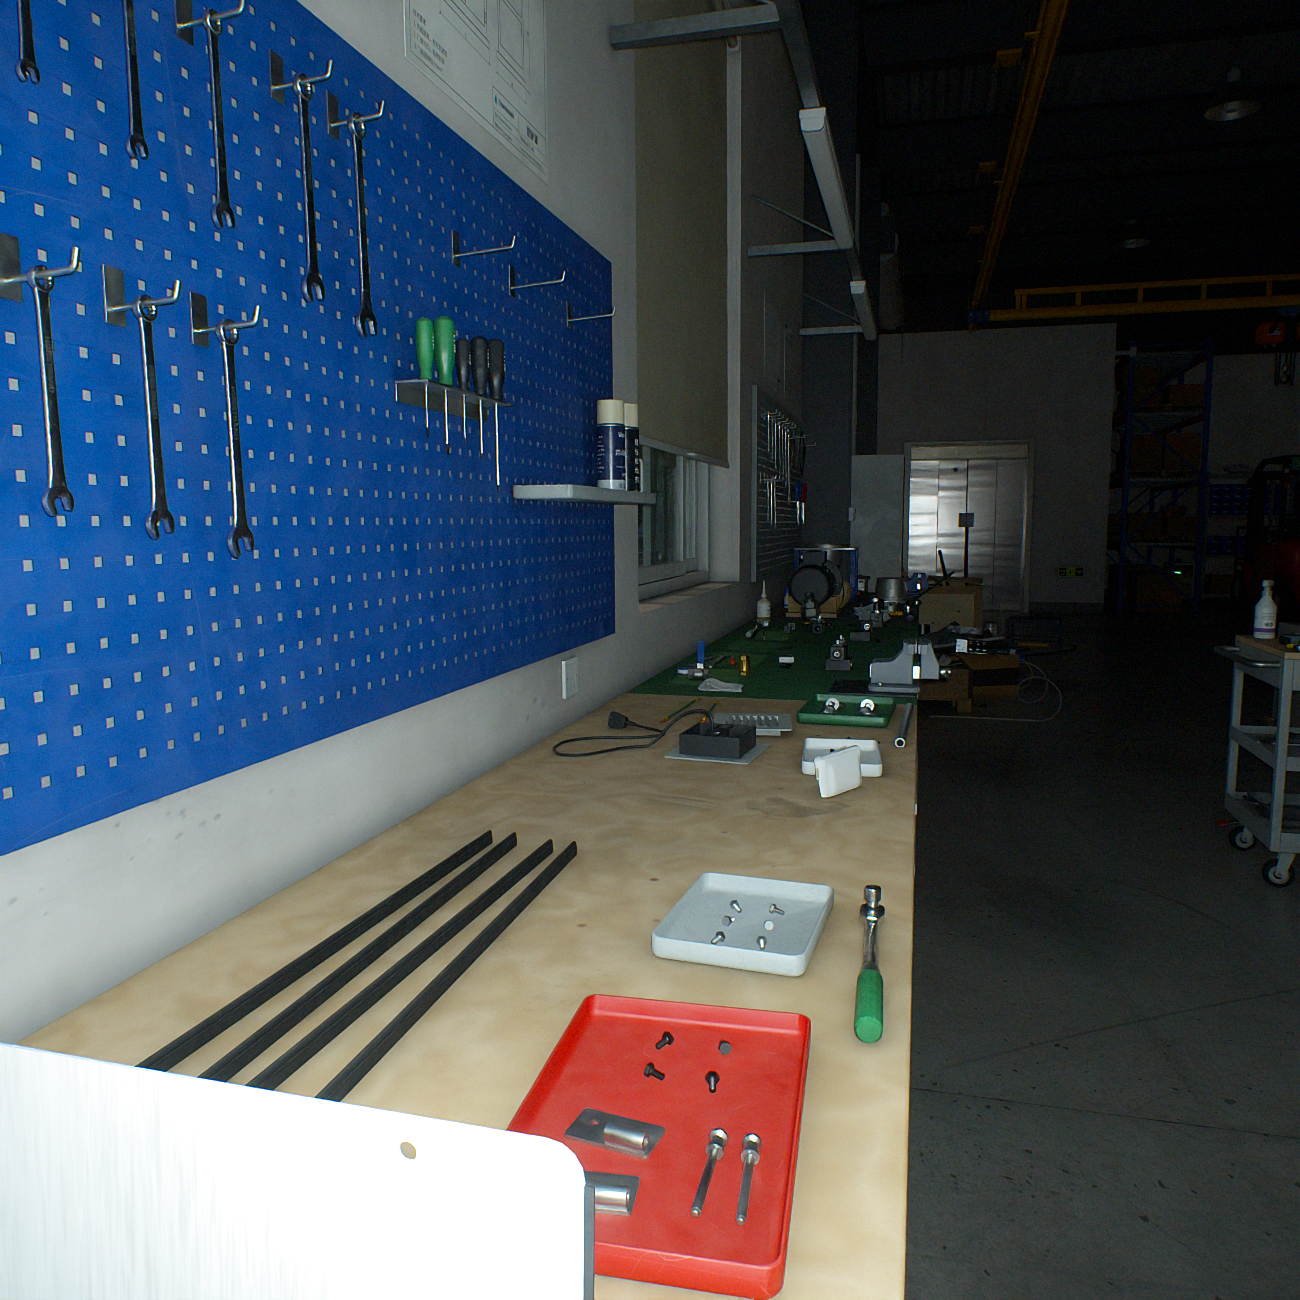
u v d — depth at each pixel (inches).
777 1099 29.48
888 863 50.42
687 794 63.57
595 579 90.91
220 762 42.31
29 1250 13.36
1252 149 402.68
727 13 90.58
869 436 386.93
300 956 38.15
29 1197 13.31
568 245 81.74
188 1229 12.62
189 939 42.10
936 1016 101.43
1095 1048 94.86
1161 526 552.62
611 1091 29.96
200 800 42.57
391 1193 11.80
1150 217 437.32
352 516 51.72
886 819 57.92
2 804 32.10
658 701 97.00
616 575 100.48
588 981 37.58
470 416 64.64
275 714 45.91
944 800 180.62
